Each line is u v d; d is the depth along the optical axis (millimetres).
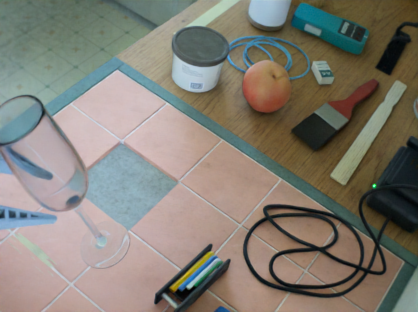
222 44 936
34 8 2447
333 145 927
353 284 762
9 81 2147
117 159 855
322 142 911
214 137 901
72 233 756
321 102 988
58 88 2159
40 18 2409
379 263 794
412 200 825
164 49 1016
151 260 748
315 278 767
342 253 797
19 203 772
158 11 2404
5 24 2355
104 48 2339
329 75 1010
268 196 843
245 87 921
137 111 912
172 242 770
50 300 690
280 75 913
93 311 690
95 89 929
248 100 928
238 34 1074
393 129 974
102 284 715
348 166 898
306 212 834
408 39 1042
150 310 703
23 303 681
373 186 884
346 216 838
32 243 736
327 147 922
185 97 947
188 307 710
